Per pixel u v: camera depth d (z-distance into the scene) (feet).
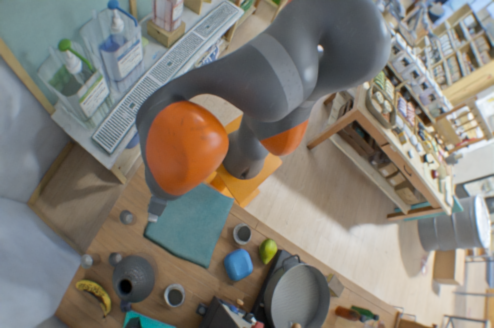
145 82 3.907
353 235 6.730
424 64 12.539
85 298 1.818
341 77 1.293
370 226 7.125
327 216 6.524
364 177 7.603
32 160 3.247
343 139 6.268
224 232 2.586
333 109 6.453
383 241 7.211
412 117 5.213
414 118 5.524
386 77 5.510
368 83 4.976
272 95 1.006
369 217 7.209
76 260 3.378
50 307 1.725
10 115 2.342
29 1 1.738
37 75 2.481
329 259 6.165
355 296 3.016
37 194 3.733
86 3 2.635
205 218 2.532
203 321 2.102
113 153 3.431
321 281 2.584
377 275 6.720
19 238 2.282
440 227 7.184
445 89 9.024
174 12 3.690
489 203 9.336
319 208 6.487
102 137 3.370
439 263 8.049
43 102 2.788
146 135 0.967
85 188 4.319
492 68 6.678
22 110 2.544
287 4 1.079
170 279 2.221
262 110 1.079
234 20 5.290
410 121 5.068
